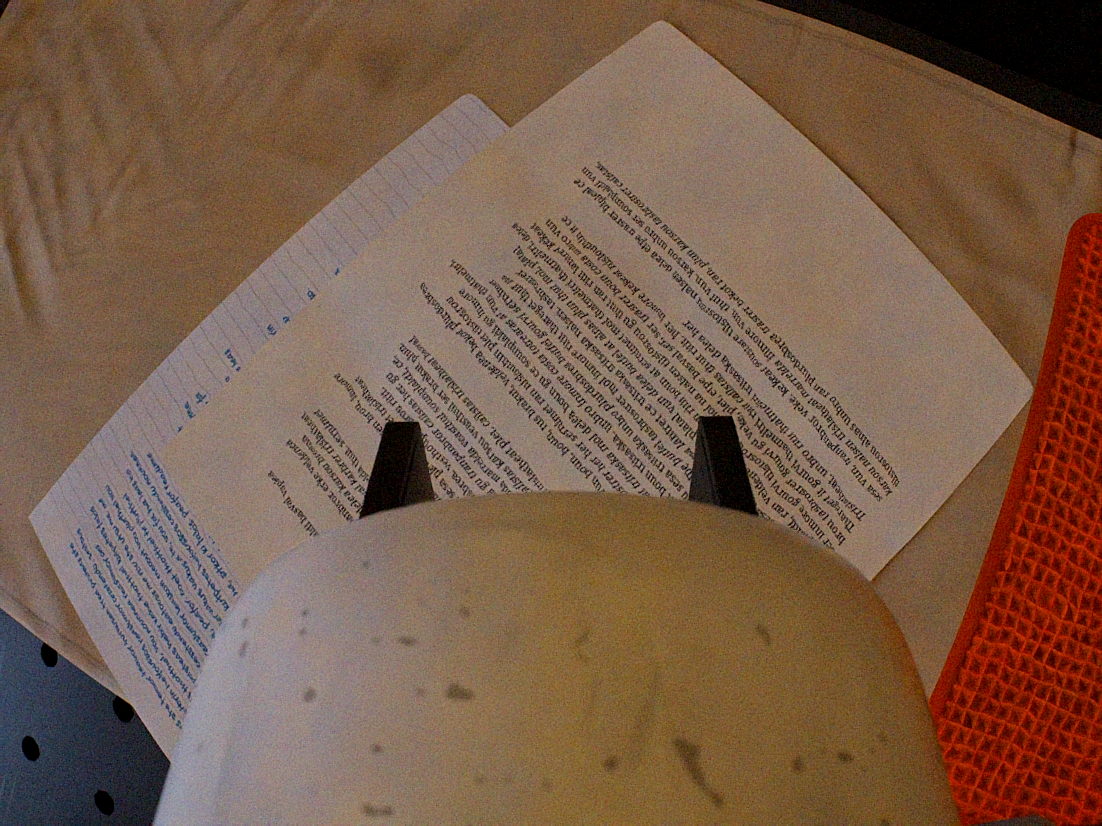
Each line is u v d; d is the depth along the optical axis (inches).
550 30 10.82
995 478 9.04
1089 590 8.49
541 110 10.57
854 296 9.62
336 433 10.23
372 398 10.25
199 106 11.53
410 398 10.17
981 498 9.04
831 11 10.34
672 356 9.77
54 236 11.63
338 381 10.34
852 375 9.46
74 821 10.06
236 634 2.25
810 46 10.25
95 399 10.96
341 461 10.17
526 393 9.92
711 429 3.40
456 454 9.98
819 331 9.59
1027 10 14.11
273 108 11.27
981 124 9.73
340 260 10.64
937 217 9.64
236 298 10.80
